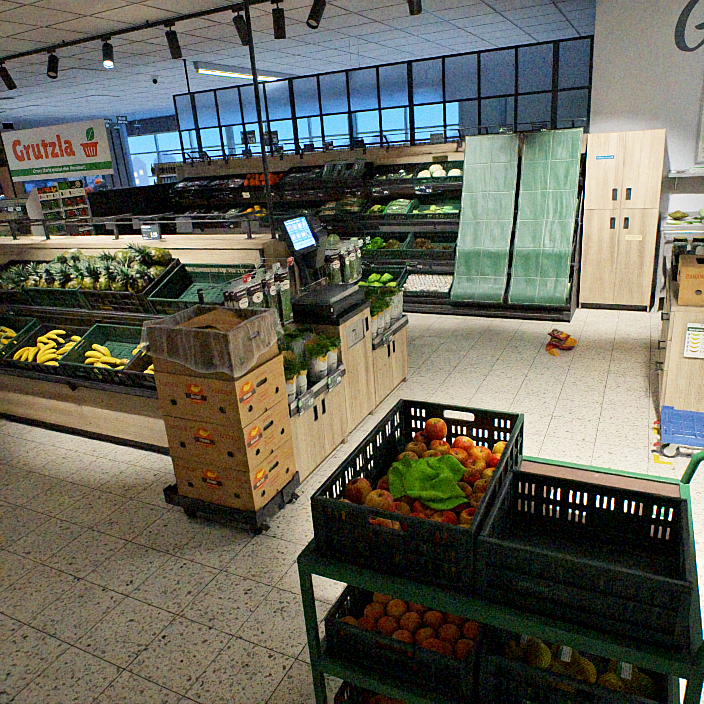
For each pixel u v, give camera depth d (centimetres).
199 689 211.5
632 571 109.1
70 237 480.2
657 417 382.9
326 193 730.2
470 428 181.1
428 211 670.2
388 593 133.4
